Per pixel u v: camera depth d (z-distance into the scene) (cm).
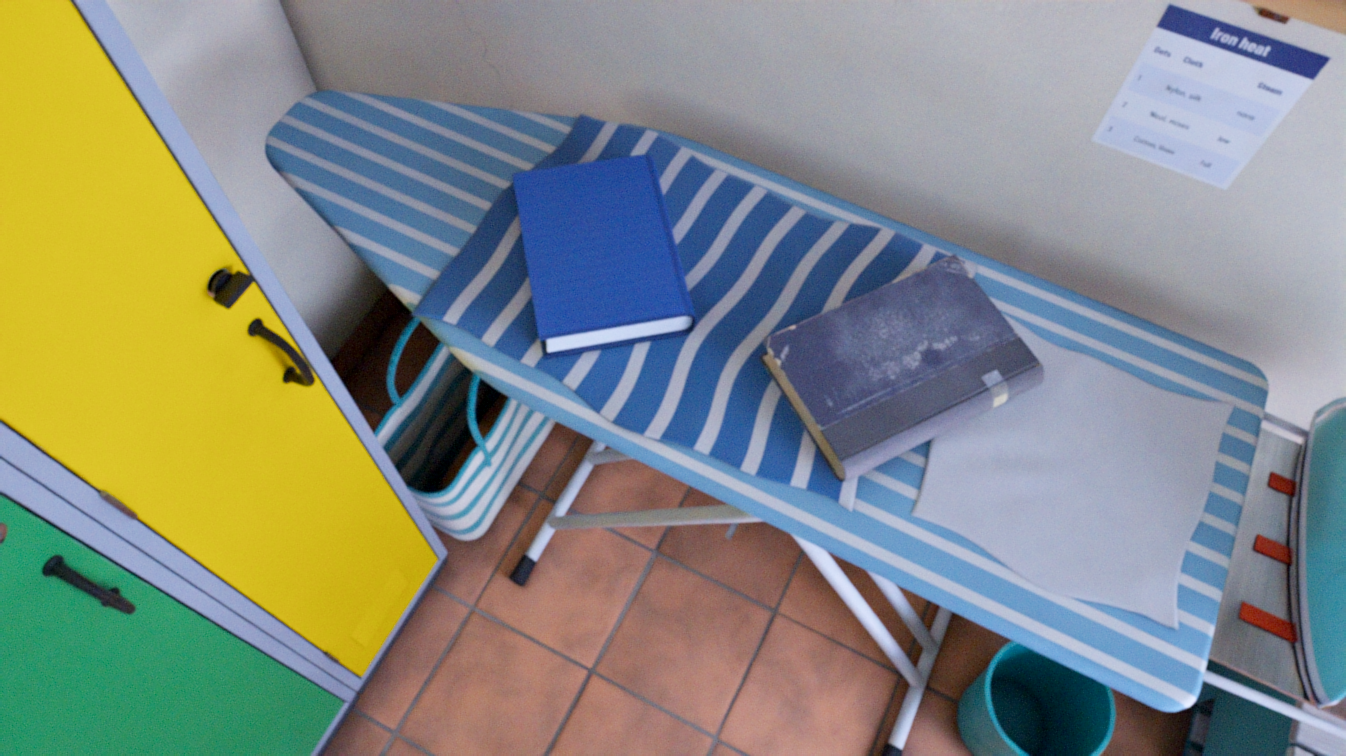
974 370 94.1
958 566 88.4
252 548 111.2
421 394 164.8
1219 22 75.5
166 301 82.0
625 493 184.4
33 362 71.8
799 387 92.9
